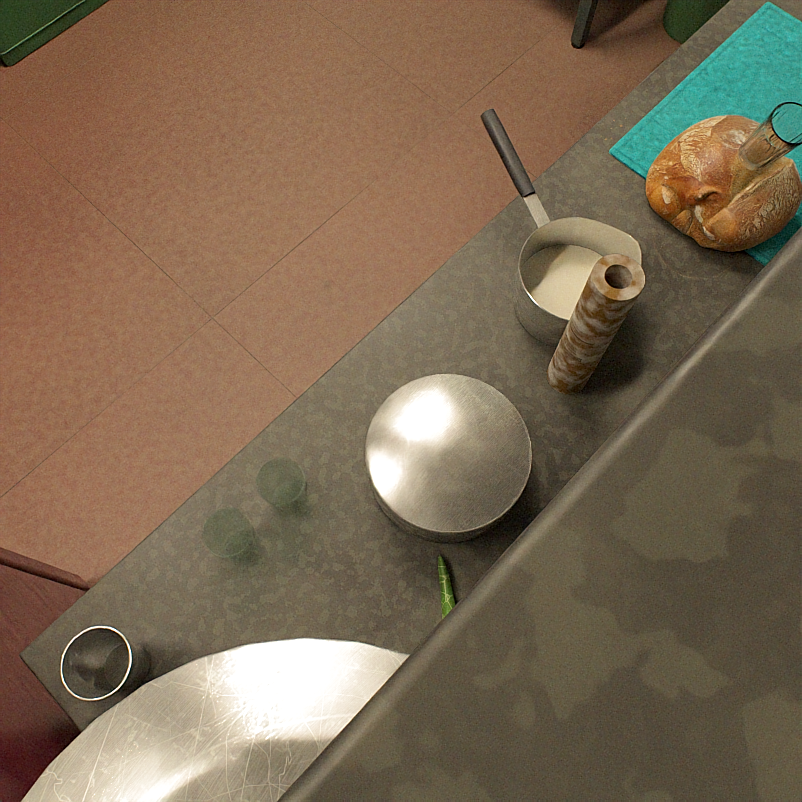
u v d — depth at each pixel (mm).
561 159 1111
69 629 874
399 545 910
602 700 94
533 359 997
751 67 1168
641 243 1061
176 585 892
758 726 93
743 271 1045
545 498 931
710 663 96
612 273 775
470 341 1006
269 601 886
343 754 92
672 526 102
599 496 104
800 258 117
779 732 93
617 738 93
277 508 925
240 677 308
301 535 914
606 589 99
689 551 101
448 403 895
